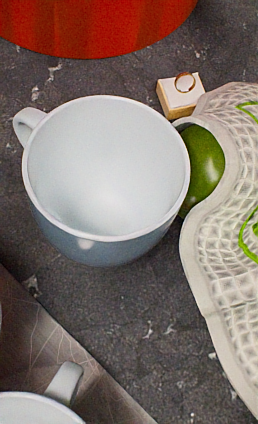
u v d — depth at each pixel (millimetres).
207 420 391
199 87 481
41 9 458
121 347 406
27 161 368
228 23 530
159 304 421
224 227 412
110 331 410
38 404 317
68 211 431
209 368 405
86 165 428
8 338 405
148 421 390
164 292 424
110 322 413
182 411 392
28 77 491
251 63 513
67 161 419
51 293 418
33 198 355
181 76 469
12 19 477
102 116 400
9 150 462
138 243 360
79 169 428
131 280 426
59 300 416
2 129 469
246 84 474
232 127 402
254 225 415
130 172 429
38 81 490
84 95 487
